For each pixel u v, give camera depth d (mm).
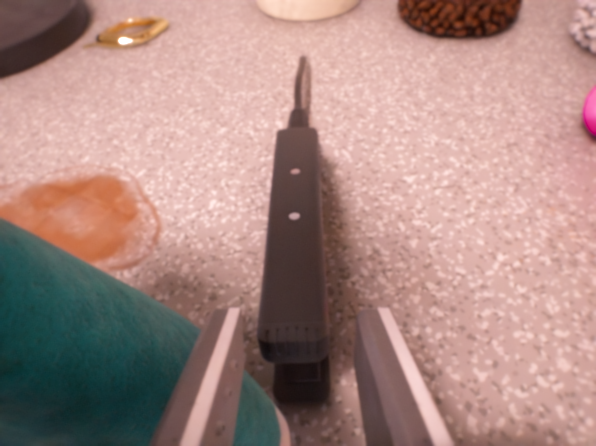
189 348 122
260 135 279
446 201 230
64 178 265
